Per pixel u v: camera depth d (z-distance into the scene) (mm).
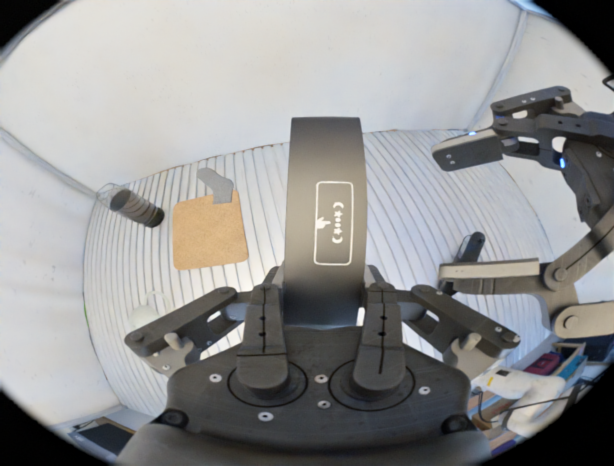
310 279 98
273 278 111
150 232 562
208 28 207
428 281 432
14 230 243
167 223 572
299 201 102
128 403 238
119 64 216
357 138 100
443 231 483
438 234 481
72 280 445
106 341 381
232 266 493
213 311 73
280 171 636
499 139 58
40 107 181
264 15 196
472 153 74
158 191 638
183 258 509
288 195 103
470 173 566
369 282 92
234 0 134
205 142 607
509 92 335
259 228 536
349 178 99
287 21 222
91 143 421
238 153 680
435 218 504
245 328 55
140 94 338
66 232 483
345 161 100
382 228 506
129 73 258
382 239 492
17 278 208
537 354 508
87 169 525
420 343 355
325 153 102
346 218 98
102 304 452
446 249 459
